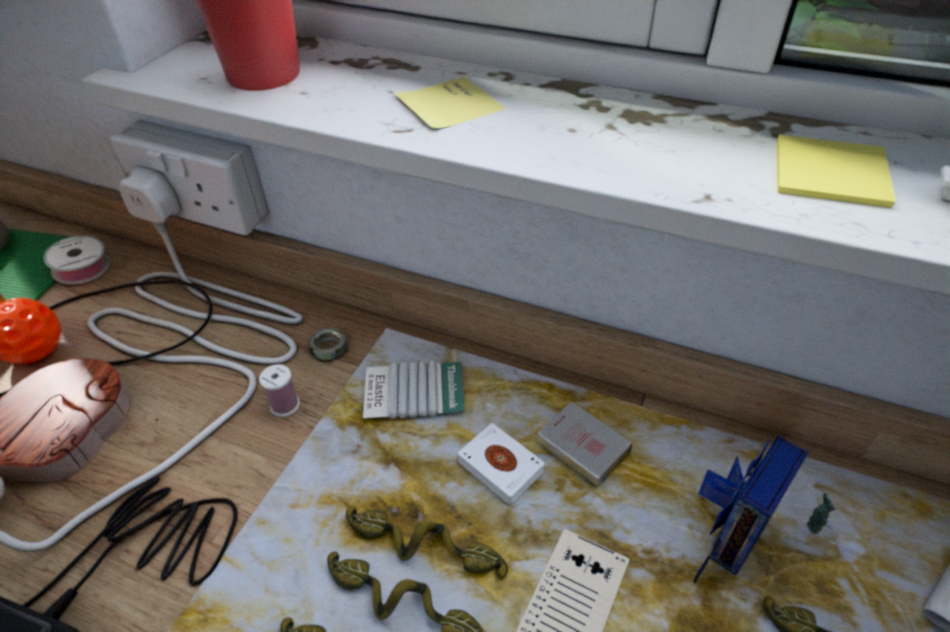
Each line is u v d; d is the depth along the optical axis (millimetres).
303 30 730
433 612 499
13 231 858
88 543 560
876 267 463
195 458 615
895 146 544
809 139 544
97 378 651
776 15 540
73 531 568
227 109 618
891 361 542
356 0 694
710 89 598
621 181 520
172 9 701
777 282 536
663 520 559
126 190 687
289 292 771
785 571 527
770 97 582
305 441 623
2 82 772
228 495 587
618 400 648
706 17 572
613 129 577
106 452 623
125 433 637
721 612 506
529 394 655
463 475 593
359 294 731
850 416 570
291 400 639
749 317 569
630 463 598
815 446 607
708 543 544
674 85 608
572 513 565
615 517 562
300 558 544
